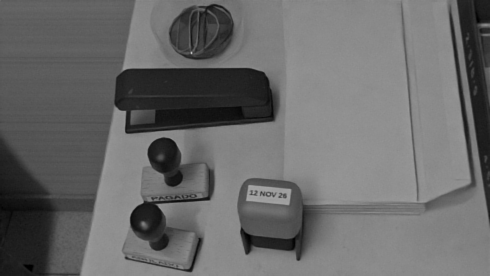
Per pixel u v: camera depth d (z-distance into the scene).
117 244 0.512
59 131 1.147
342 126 0.510
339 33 0.560
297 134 0.510
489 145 0.491
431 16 0.568
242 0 0.636
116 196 0.534
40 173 1.301
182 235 0.492
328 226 0.504
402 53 0.542
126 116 0.567
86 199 1.375
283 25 0.580
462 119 0.544
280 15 0.622
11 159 1.254
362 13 0.569
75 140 1.173
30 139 1.180
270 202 0.427
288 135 0.514
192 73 0.532
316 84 0.534
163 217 0.454
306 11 0.576
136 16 0.637
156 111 0.567
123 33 0.896
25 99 1.061
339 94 0.526
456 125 0.508
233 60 0.598
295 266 0.490
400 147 0.496
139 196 0.533
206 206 0.522
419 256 0.486
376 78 0.531
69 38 0.913
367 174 0.486
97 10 0.857
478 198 0.506
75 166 1.265
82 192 1.371
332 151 0.499
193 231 0.512
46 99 1.057
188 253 0.484
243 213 0.431
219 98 0.524
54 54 0.949
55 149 1.208
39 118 1.112
